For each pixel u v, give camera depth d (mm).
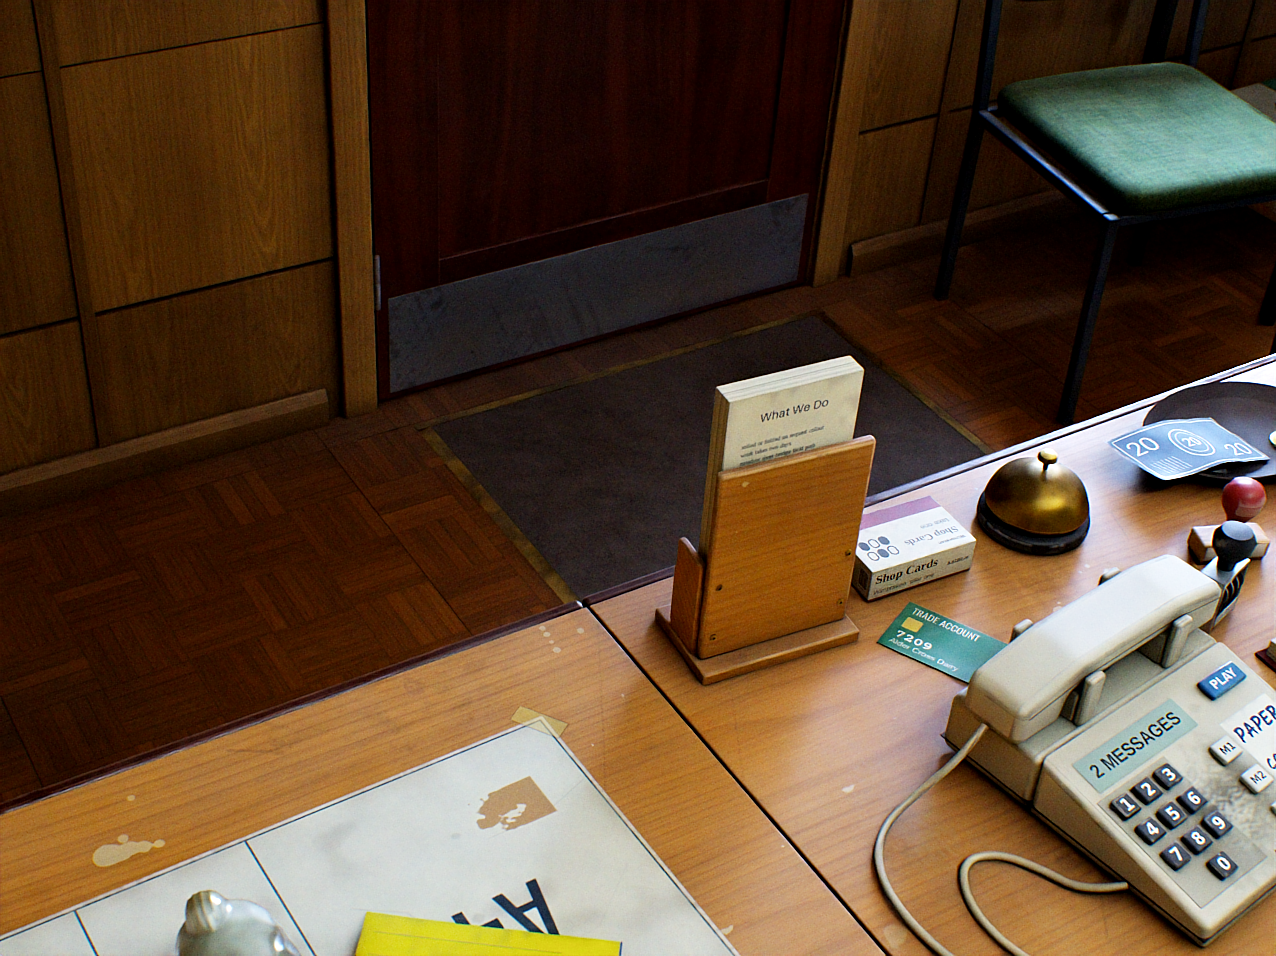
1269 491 1443
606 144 3033
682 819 1125
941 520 1338
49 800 1106
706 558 1196
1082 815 1103
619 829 1115
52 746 2397
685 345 3279
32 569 2678
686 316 3359
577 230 3089
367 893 1063
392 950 1016
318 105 2684
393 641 2601
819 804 1142
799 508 1181
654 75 3006
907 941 1060
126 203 2604
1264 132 3096
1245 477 1343
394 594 2683
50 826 1089
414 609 2659
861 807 1143
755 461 1153
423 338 3038
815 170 3315
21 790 2332
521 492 2893
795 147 3256
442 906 1059
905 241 3535
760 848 1110
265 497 2849
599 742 1174
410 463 2944
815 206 3371
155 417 2838
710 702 1210
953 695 1230
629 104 3012
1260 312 3459
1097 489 1430
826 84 3211
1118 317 3453
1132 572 1195
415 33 2704
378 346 2998
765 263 3379
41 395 2707
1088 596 1173
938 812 1143
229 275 2765
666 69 3012
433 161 2850
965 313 3430
